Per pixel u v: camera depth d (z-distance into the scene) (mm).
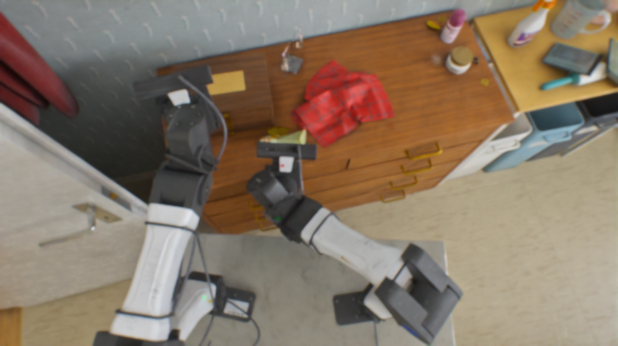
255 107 1000
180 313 653
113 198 890
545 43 1292
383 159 1212
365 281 940
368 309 783
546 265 1808
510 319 1725
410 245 541
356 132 1111
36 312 1748
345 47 1218
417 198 1929
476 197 1929
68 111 1098
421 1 1217
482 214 1897
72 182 747
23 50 934
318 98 1114
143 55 1151
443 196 1932
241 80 1019
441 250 965
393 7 1213
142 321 503
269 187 693
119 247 1249
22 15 930
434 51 1211
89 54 1097
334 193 1451
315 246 655
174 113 575
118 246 1236
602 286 1773
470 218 1891
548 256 1823
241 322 908
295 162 826
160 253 536
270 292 932
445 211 1904
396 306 511
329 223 643
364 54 1208
